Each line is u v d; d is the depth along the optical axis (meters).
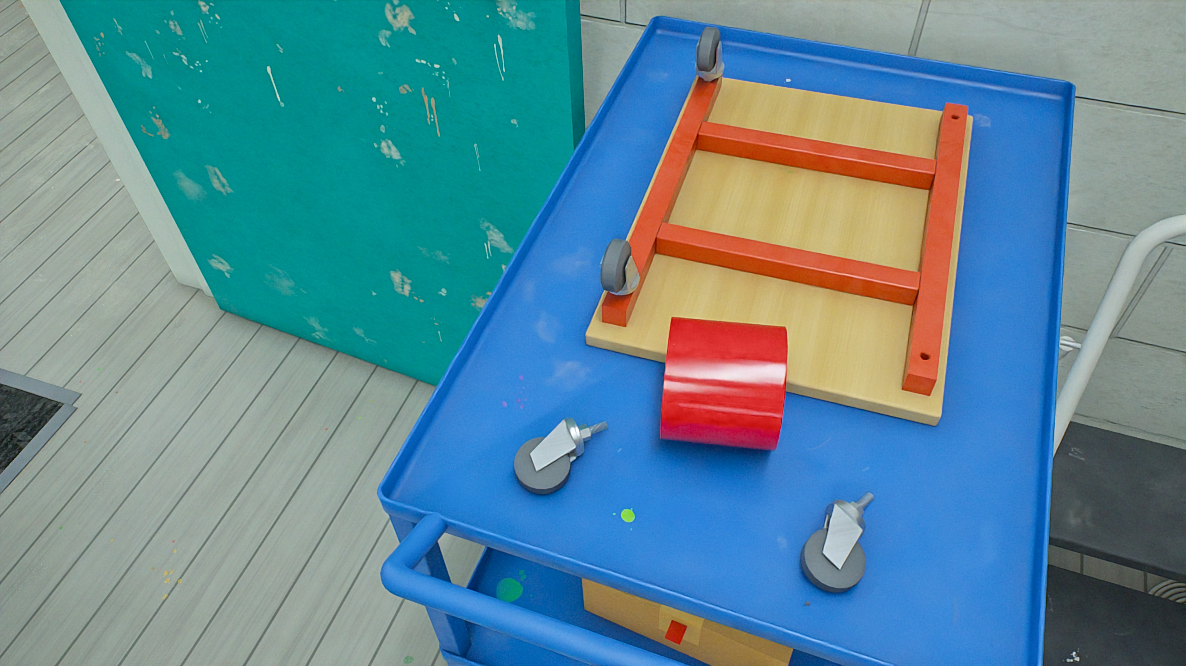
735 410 0.765
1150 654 1.288
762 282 0.946
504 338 0.932
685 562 0.768
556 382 0.894
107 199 2.339
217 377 1.959
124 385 1.953
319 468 1.804
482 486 0.821
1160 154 1.200
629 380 0.892
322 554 1.685
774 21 1.247
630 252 0.869
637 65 1.229
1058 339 0.878
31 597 1.652
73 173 2.409
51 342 2.037
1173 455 1.213
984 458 0.824
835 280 0.924
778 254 0.936
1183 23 1.076
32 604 1.644
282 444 1.844
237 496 1.770
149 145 1.704
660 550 0.776
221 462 1.821
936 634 0.724
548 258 1.003
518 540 0.760
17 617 1.629
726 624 0.730
